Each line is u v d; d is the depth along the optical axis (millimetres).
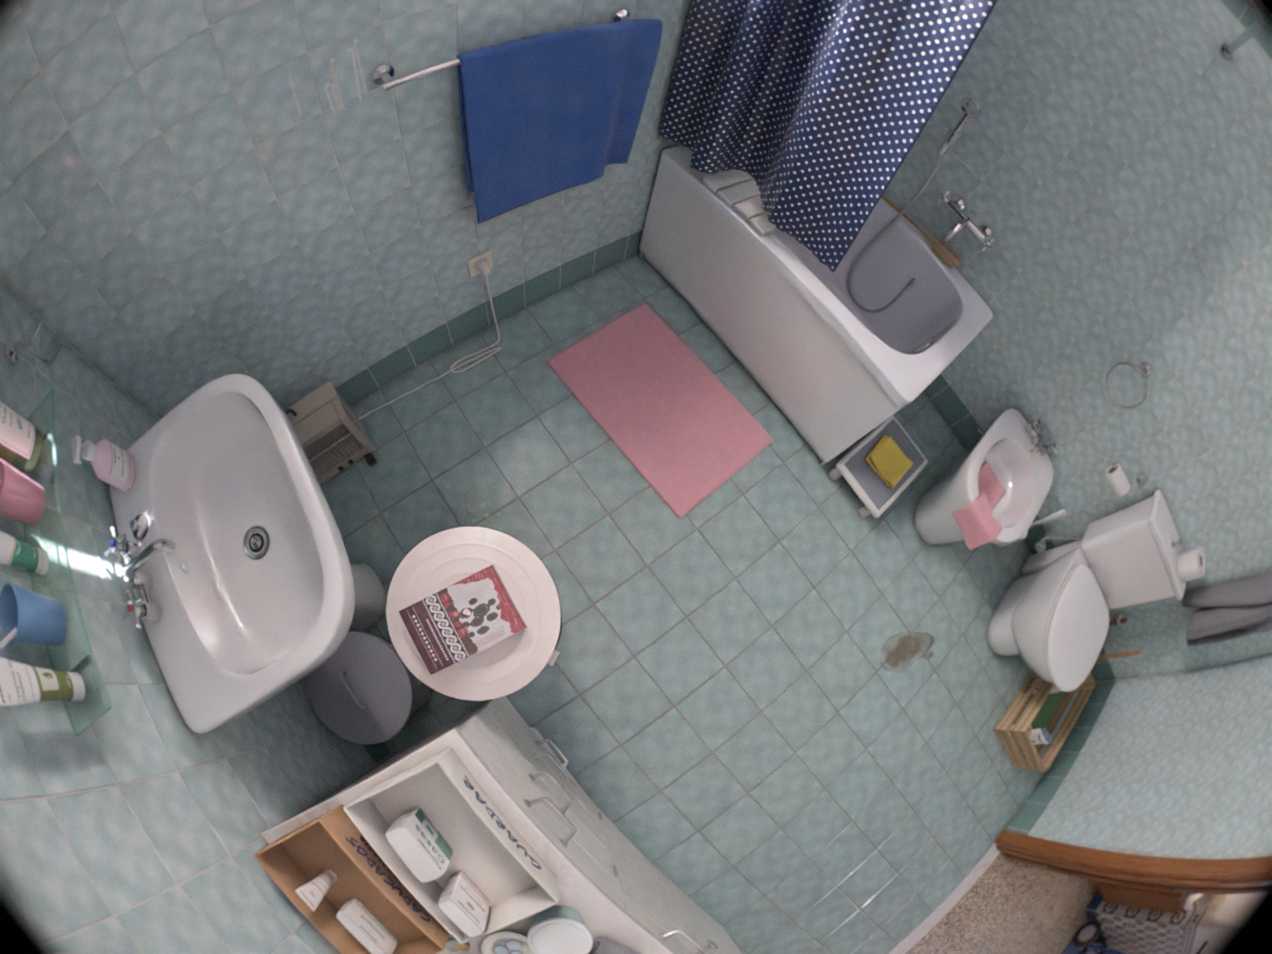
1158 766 818
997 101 967
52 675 228
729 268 1549
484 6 690
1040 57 740
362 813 500
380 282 1220
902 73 718
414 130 881
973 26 515
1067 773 1268
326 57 589
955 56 595
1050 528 1608
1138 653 1214
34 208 302
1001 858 1237
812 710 1440
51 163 282
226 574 715
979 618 1627
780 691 1452
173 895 220
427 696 1251
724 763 1349
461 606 842
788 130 1077
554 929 470
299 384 1299
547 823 680
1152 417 1019
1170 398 927
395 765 581
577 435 1659
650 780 1307
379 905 475
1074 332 1190
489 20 730
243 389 709
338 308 1183
